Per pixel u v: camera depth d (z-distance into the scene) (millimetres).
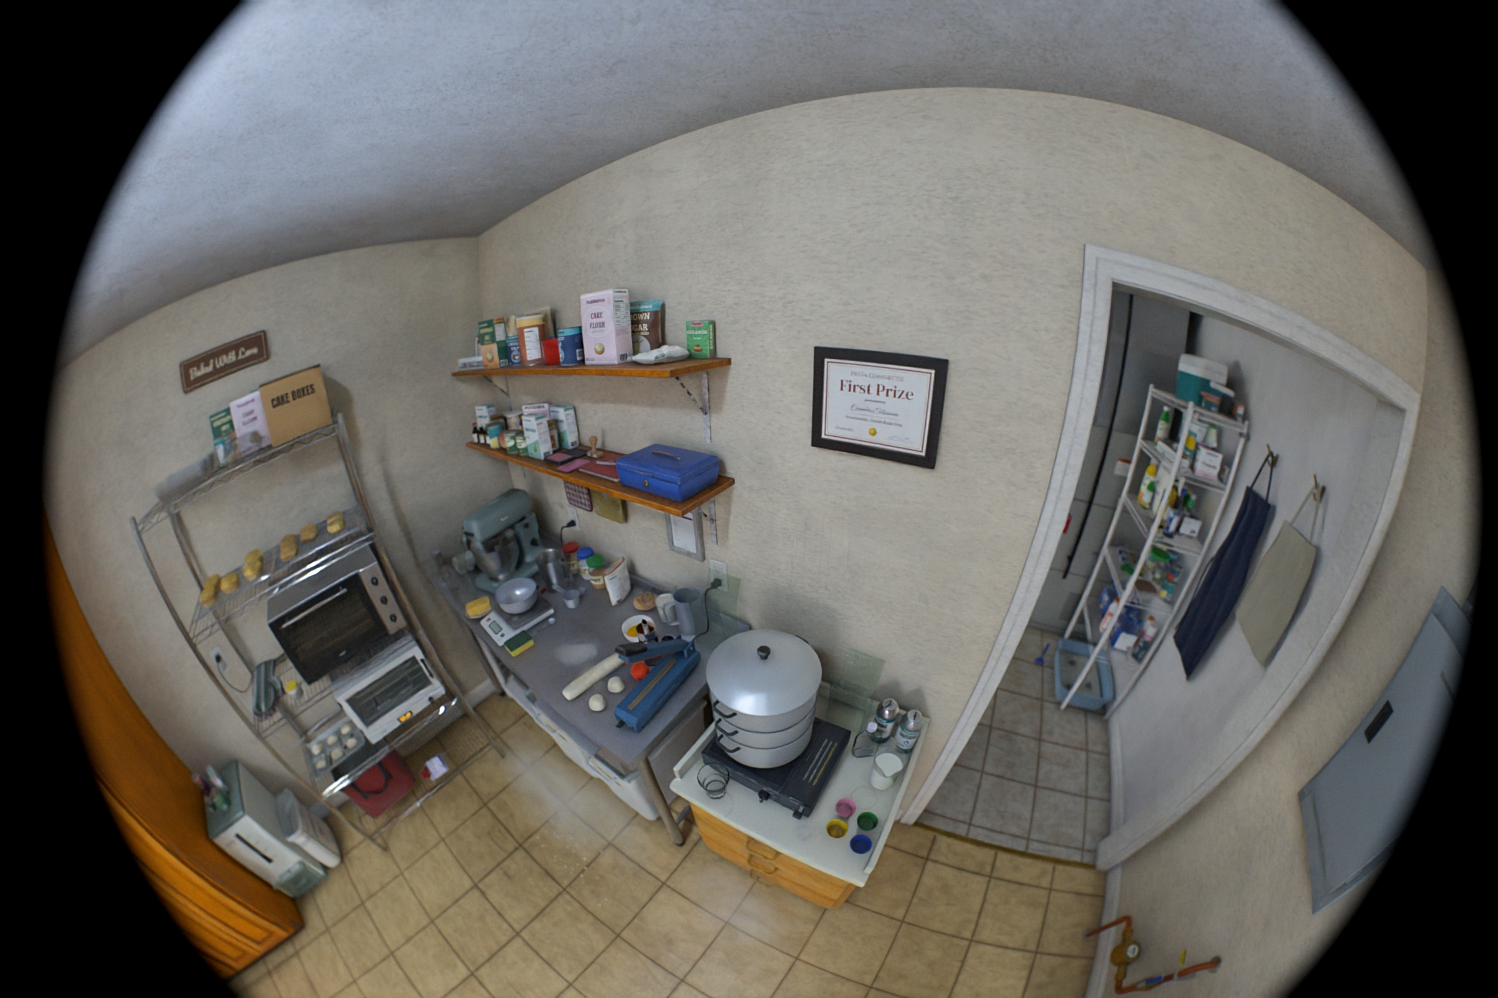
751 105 682
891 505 968
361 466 1258
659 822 1465
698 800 961
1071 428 675
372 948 505
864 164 679
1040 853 1149
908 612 1054
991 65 398
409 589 1542
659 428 1265
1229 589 929
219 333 540
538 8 252
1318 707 318
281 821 630
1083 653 2139
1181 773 796
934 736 1172
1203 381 1086
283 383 699
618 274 1115
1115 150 409
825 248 804
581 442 1514
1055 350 650
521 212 1232
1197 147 295
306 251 728
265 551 870
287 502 963
